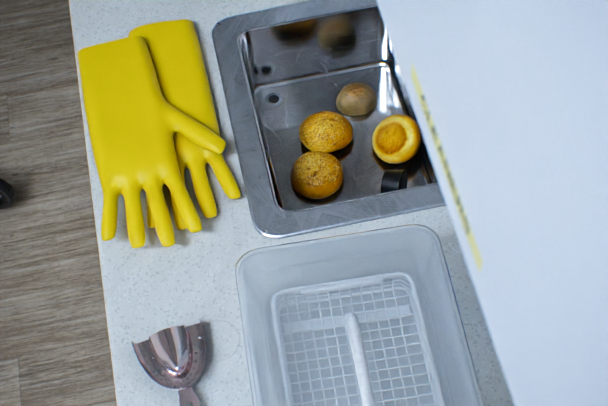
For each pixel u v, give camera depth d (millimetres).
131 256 1050
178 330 988
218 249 1046
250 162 1097
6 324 1985
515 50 264
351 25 1230
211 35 1201
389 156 1215
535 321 315
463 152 366
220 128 1128
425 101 419
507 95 283
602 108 208
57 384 1910
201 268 1036
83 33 1219
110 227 1029
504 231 329
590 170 225
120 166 1060
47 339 1961
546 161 259
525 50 255
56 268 2043
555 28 226
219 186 1087
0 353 1953
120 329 1007
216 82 1163
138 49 1144
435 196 1056
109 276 1040
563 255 264
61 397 1895
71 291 2012
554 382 309
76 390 1900
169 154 1067
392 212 1050
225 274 1030
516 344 352
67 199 2129
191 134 1084
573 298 265
